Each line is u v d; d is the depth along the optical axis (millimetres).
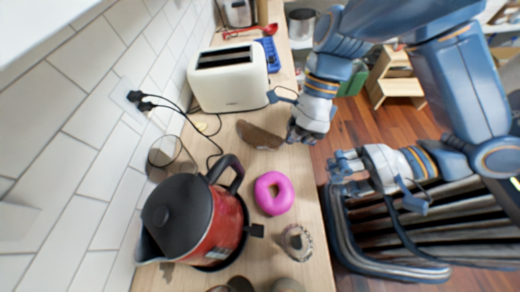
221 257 324
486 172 256
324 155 1385
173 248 228
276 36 914
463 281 877
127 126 396
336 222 965
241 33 998
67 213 275
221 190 336
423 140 312
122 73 390
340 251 920
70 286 274
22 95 231
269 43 844
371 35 206
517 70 287
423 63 254
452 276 893
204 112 667
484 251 387
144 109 419
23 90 232
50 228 253
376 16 176
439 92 253
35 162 241
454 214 424
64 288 266
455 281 881
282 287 271
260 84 530
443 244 474
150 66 483
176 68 618
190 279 373
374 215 753
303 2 1568
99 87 336
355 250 843
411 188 554
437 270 756
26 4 73
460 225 413
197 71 516
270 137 536
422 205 251
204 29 910
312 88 287
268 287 345
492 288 848
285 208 396
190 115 669
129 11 418
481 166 255
